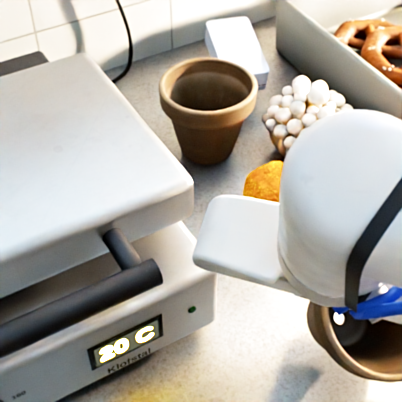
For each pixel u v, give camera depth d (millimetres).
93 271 567
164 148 568
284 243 360
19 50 857
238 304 664
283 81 929
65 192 528
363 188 294
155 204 533
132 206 523
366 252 286
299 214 301
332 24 998
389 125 305
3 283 499
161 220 550
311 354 623
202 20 983
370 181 295
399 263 297
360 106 838
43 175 542
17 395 531
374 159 298
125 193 528
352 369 509
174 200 542
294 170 304
